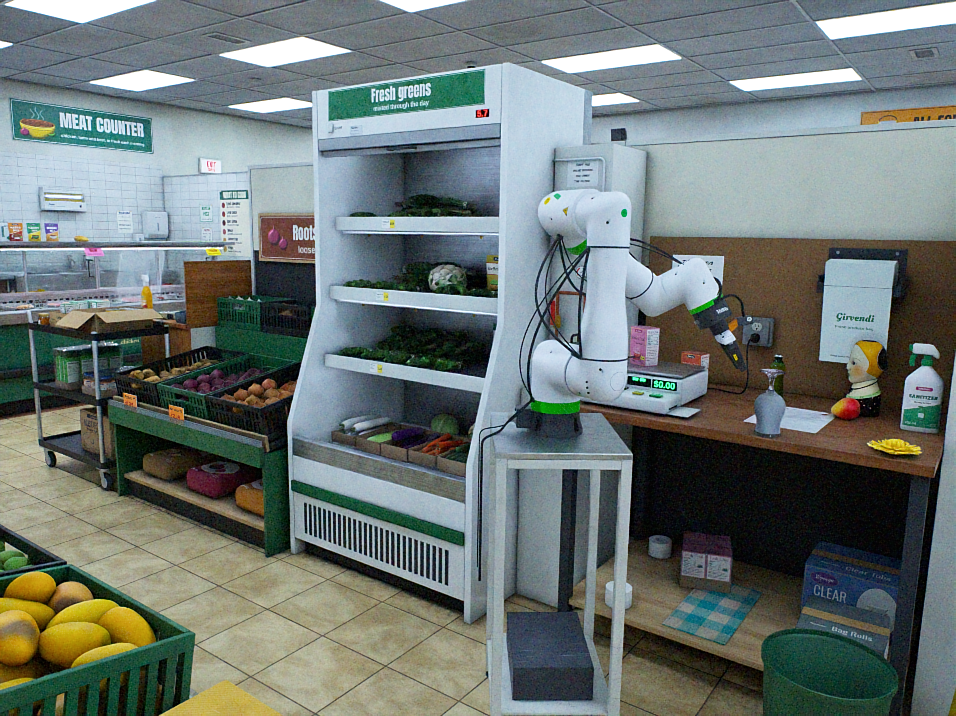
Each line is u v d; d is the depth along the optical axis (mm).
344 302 3319
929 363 2131
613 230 1748
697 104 9114
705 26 5733
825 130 2521
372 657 2467
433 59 6981
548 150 2766
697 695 2290
